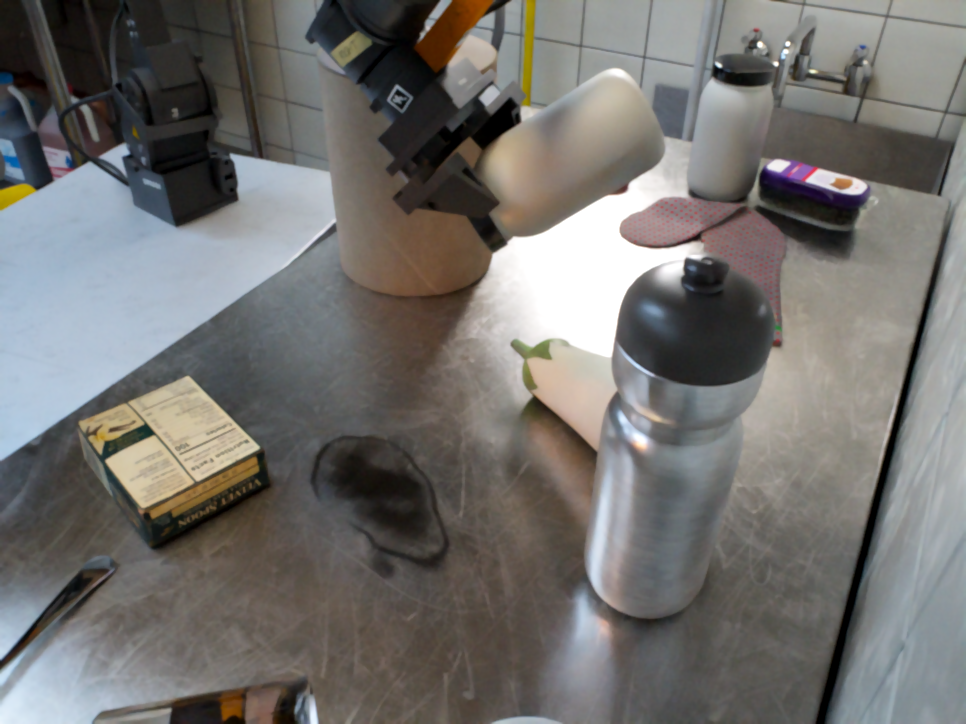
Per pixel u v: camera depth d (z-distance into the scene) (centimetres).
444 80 54.3
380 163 68.2
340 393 65.3
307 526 54.5
